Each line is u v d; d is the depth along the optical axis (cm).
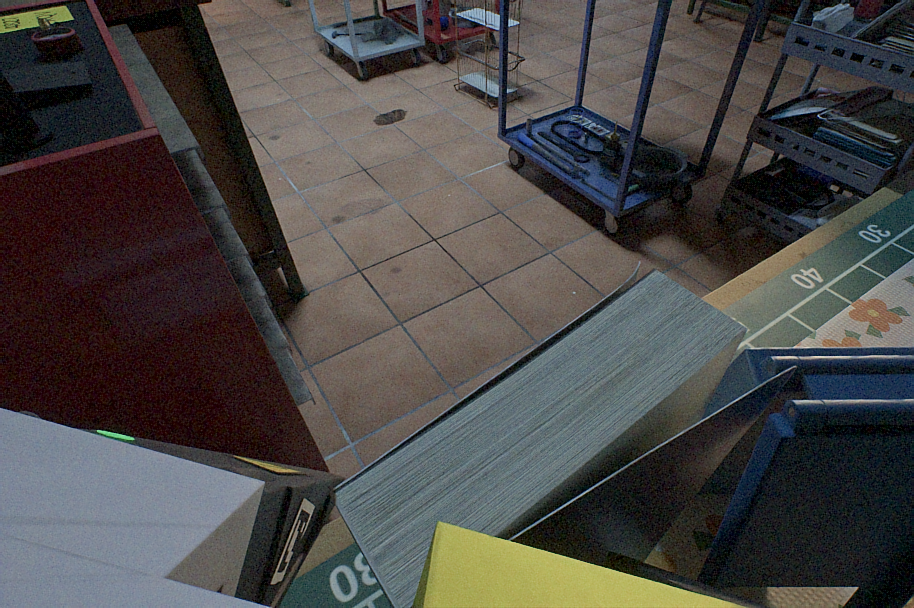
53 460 5.1
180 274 63.1
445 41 294.3
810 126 154.3
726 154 223.9
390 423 133.5
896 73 125.6
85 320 60.0
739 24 341.0
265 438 90.6
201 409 78.3
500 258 178.6
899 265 41.3
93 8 84.5
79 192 51.8
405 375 144.1
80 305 58.7
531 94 272.3
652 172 191.4
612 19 354.6
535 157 197.8
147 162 53.6
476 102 267.1
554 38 331.1
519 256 179.1
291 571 9.2
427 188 211.0
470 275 173.1
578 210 197.4
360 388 141.3
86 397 66.2
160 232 58.7
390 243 186.1
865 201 48.2
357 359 148.6
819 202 169.5
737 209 176.1
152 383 70.5
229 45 336.7
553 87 277.8
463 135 242.2
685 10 364.4
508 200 203.5
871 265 41.4
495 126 247.8
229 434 85.0
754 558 18.5
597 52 312.1
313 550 27.3
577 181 189.0
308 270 176.8
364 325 158.0
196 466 5.8
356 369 146.0
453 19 311.4
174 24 120.7
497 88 264.0
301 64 310.2
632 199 180.0
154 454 5.8
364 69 283.5
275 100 275.0
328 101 272.4
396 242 186.4
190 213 59.3
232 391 79.5
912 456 15.3
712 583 18.3
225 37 347.9
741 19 347.9
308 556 27.1
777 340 36.2
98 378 65.5
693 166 191.6
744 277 41.3
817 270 41.2
